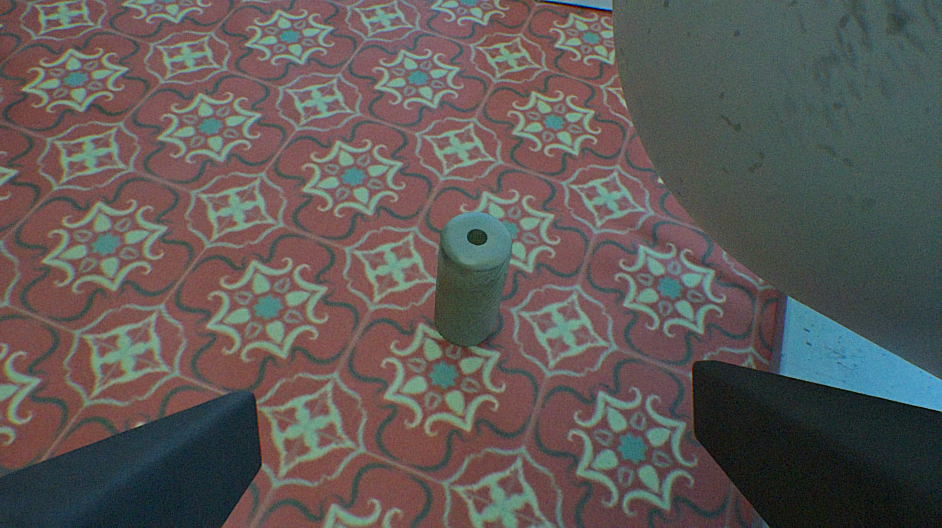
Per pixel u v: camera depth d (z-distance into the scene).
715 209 0.092
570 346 0.270
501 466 0.240
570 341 0.271
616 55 0.107
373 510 0.227
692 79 0.081
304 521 0.223
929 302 0.072
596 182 0.322
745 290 0.293
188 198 0.295
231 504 0.089
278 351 0.257
